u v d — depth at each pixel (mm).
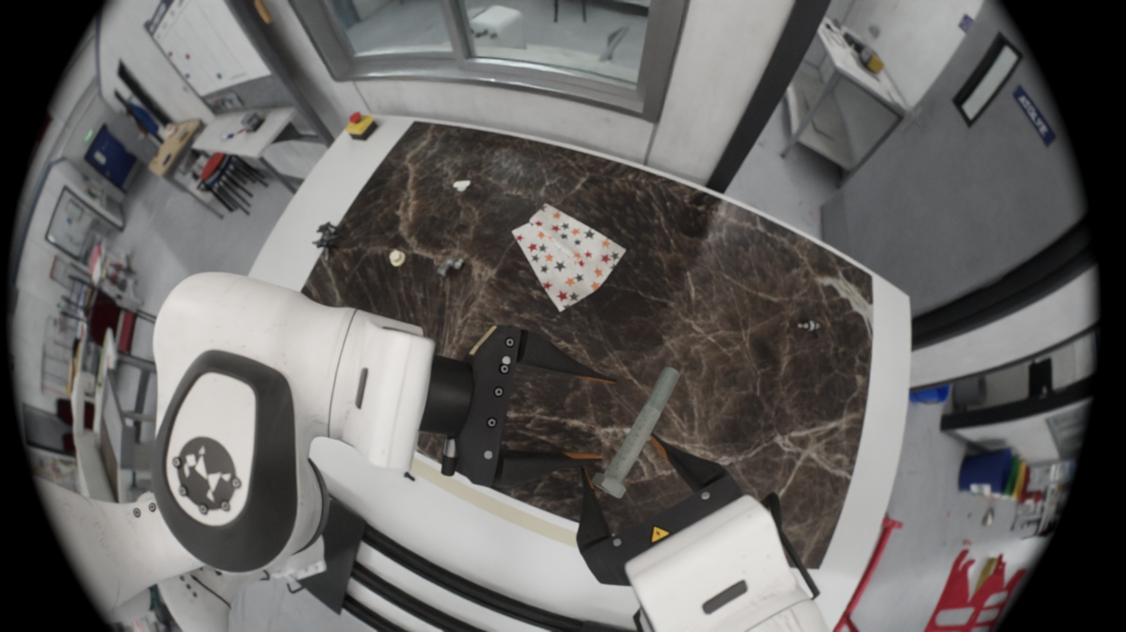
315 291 669
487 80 685
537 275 653
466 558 493
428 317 637
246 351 121
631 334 611
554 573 481
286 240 727
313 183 785
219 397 93
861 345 574
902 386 532
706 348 596
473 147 773
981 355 516
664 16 395
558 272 653
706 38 408
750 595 89
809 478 498
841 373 559
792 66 361
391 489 535
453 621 436
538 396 583
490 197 719
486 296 645
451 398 196
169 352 92
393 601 433
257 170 1927
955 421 1035
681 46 446
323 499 179
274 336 133
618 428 560
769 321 605
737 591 88
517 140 773
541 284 648
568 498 525
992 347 445
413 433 129
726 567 92
